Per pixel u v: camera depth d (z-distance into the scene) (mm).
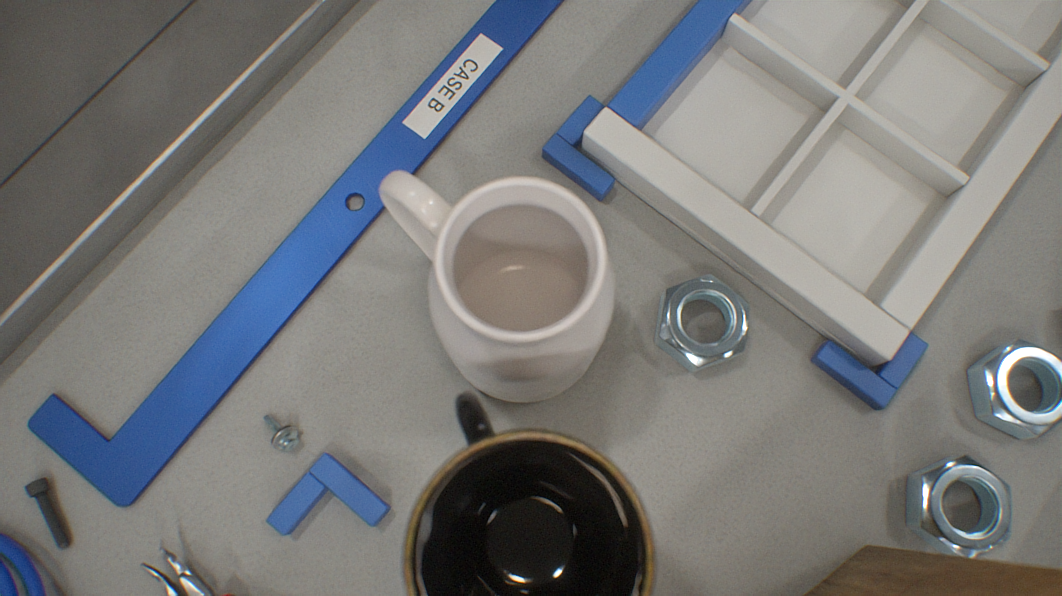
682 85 449
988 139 443
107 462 397
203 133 429
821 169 437
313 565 391
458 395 308
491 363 326
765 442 408
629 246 433
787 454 407
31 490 389
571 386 414
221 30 1473
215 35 1471
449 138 448
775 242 405
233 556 392
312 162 444
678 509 400
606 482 269
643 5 470
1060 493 403
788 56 432
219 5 1486
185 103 1436
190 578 381
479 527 346
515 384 343
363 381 414
